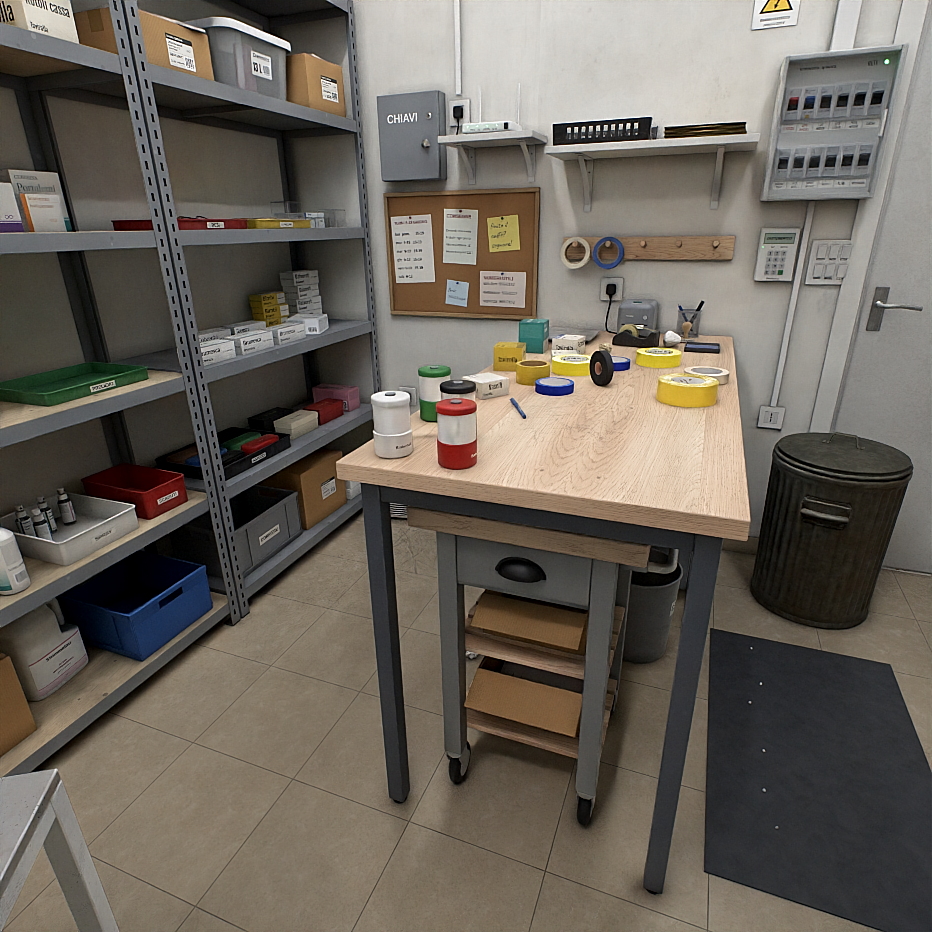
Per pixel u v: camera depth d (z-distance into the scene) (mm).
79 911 676
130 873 1304
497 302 2517
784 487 1999
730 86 1975
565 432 1232
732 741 1607
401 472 1051
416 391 2828
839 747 1583
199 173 2213
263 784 1508
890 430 2219
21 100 1628
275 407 2783
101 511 1774
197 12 2116
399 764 1393
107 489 1807
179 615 1904
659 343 2124
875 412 2216
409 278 2622
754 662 1893
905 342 2103
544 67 2151
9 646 1573
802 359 2189
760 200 2043
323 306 2845
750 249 2123
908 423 2190
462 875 1290
